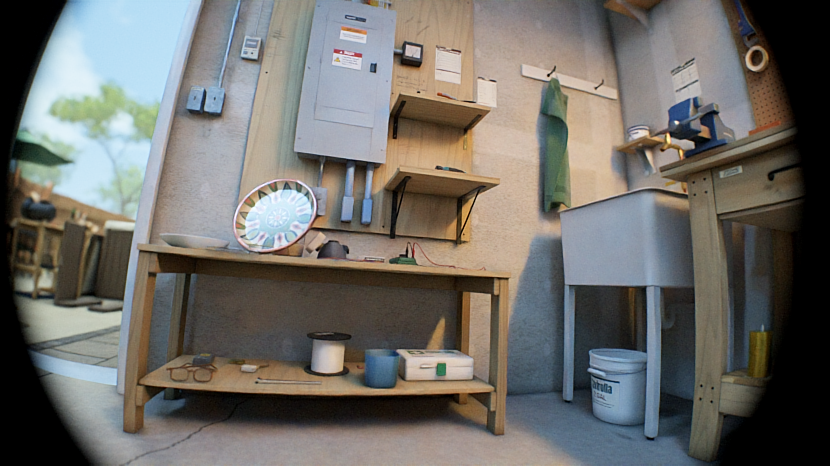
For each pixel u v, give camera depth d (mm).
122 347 1167
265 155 1483
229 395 1310
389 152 1622
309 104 1465
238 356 1344
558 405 1433
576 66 2024
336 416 1218
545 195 1761
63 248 2772
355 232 1540
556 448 1019
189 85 1467
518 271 1701
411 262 1366
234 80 1520
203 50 1507
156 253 967
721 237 924
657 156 1780
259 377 1073
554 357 1673
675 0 1664
